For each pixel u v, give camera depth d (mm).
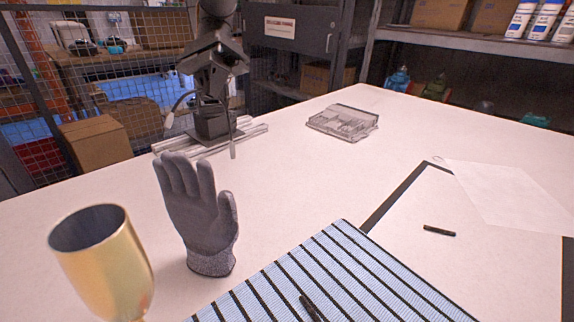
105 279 187
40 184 1604
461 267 456
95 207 207
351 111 980
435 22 1568
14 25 3757
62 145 1545
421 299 399
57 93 1470
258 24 1920
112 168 670
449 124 1014
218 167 693
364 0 1993
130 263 200
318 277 424
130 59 1685
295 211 560
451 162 764
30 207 539
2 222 501
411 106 1179
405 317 375
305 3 2364
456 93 1790
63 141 1541
